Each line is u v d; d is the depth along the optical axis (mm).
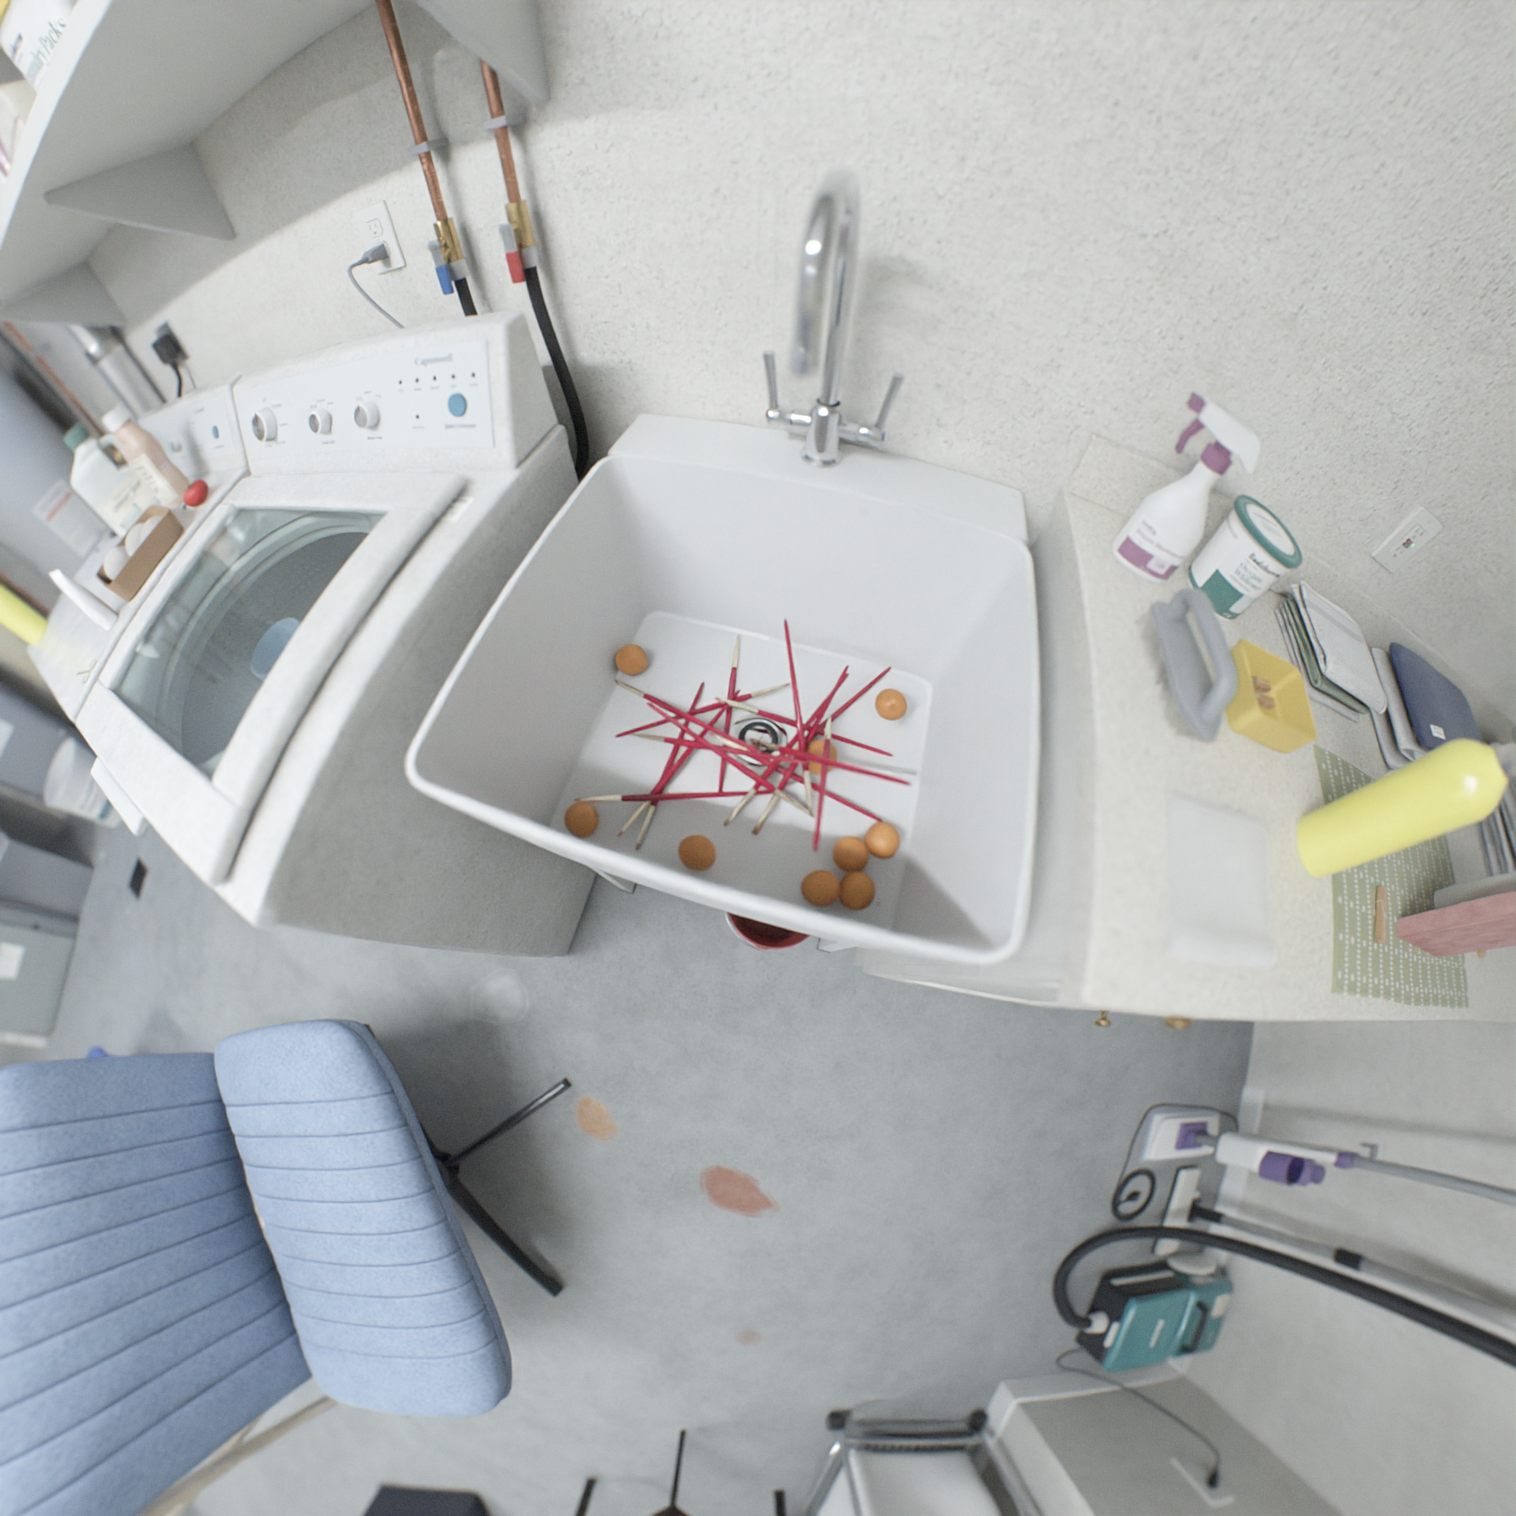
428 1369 311
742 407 612
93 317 348
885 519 580
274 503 514
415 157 300
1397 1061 418
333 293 481
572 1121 949
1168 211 215
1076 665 456
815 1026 1059
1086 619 450
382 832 460
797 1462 456
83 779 998
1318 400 270
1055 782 457
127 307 397
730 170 329
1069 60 137
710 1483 417
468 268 447
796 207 357
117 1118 293
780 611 783
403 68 179
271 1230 401
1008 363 445
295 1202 434
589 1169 897
